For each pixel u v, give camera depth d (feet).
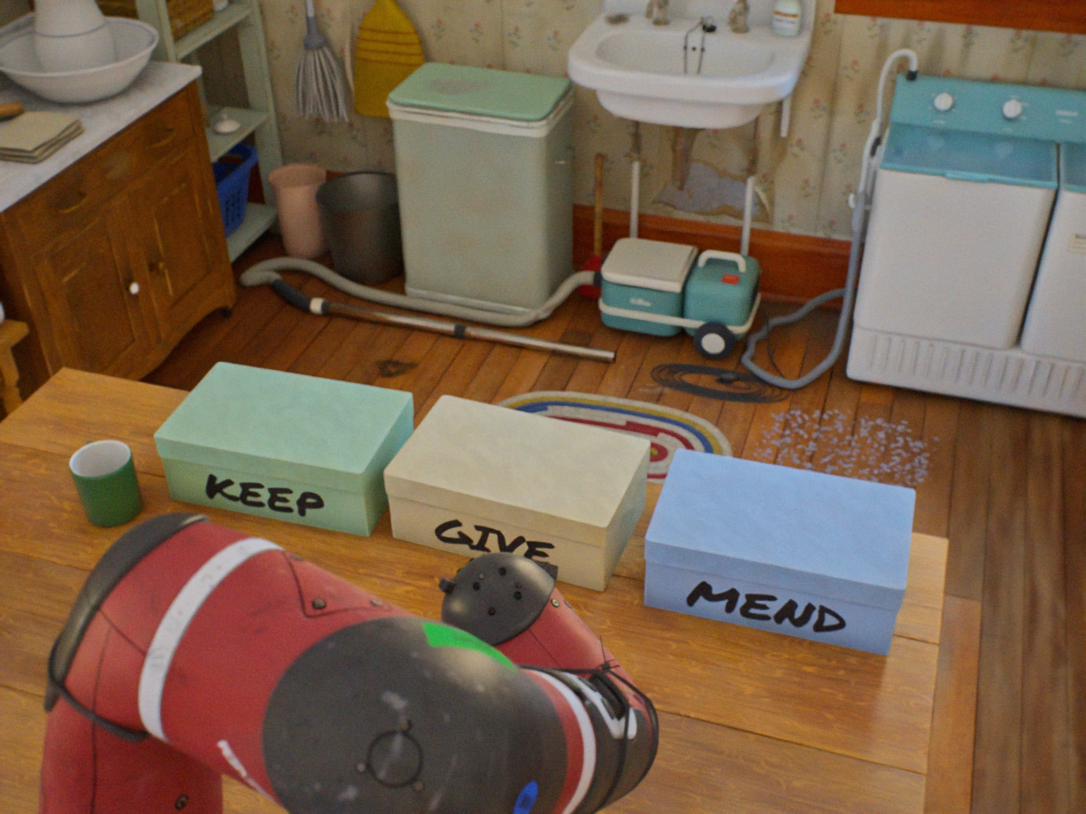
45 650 4.954
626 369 10.830
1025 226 9.242
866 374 10.431
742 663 4.841
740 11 9.923
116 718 1.850
